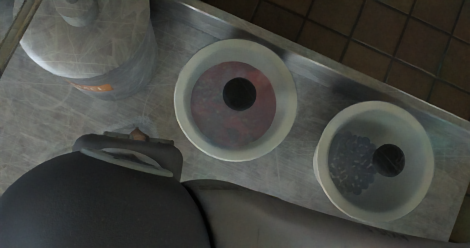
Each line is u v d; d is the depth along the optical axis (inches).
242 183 22.37
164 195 5.52
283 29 60.09
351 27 60.77
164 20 22.91
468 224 59.24
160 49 22.75
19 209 5.07
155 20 22.88
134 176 5.48
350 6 61.07
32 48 15.98
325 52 60.18
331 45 60.34
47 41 15.96
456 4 62.22
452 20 61.93
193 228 5.61
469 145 22.36
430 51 61.26
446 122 20.60
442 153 23.24
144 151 9.47
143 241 4.99
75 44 16.01
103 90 19.32
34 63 22.24
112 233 4.88
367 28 60.94
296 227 6.47
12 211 5.10
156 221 5.19
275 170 22.55
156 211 5.27
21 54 22.24
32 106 22.03
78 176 5.27
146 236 5.04
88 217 4.91
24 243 4.82
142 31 16.40
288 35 60.06
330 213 22.53
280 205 6.79
